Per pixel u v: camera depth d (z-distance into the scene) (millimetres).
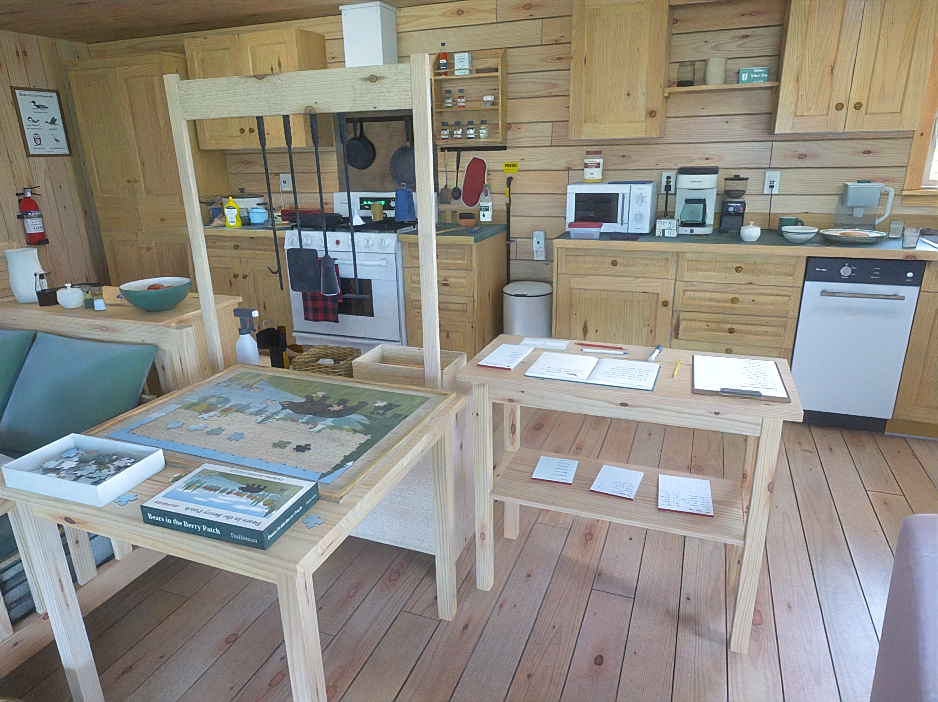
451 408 1609
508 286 3638
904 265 2680
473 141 3702
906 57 2681
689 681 1641
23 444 1981
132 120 4173
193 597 1996
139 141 4197
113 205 4462
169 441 1440
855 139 3099
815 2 2738
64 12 3653
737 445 2912
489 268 3643
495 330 3864
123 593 2022
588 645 1767
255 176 4471
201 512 1098
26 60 4264
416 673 1686
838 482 2577
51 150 4475
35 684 1680
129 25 4057
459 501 2115
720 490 1869
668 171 3456
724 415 1548
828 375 2929
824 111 2849
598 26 3078
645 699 1590
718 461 2770
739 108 3239
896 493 2487
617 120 3183
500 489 1903
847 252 2723
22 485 1256
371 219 4022
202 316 2104
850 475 2629
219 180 4480
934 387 2795
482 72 3580
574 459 2075
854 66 2756
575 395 1679
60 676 1704
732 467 2716
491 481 1896
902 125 2753
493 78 3650
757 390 1562
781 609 1885
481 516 1911
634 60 3065
